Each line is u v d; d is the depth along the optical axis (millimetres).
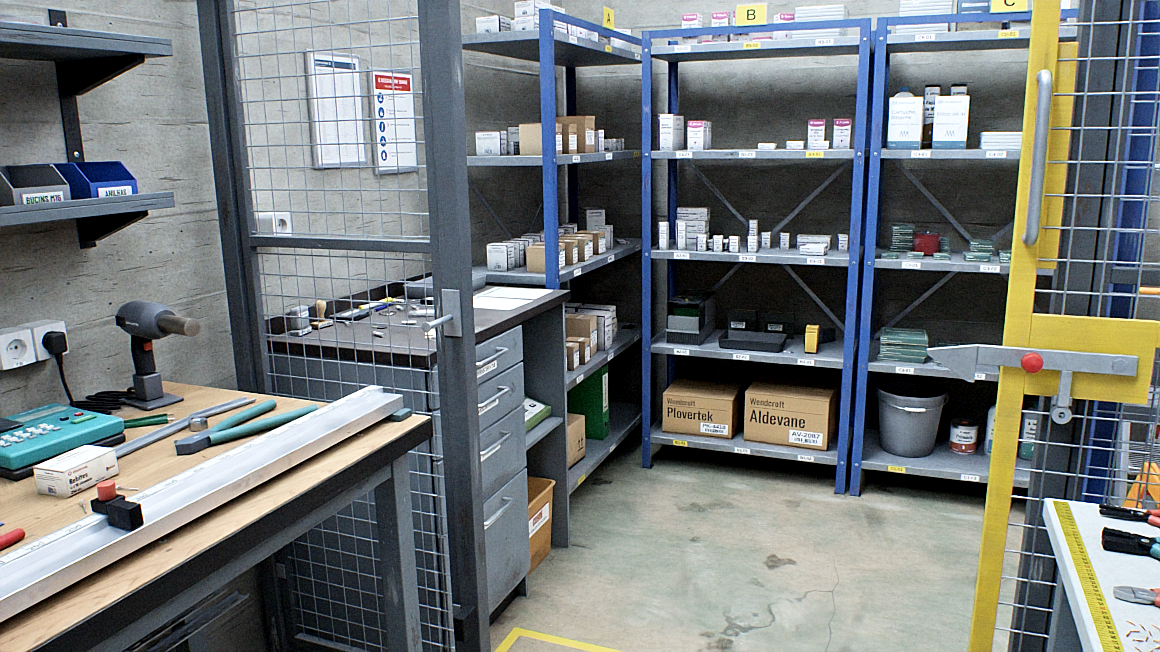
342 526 2132
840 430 3218
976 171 3265
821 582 2629
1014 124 3178
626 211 3860
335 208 2393
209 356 1992
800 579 2650
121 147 1724
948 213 3264
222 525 1115
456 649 1961
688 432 3527
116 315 1743
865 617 2429
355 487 1422
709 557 2804
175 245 1875
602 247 3288
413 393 1952
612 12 3092
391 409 1521
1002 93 3170
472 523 1845
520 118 3455
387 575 1581
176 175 1863
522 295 2615
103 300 1711
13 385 1541
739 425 3643
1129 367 1211
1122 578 972
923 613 2440
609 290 3979
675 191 3666
